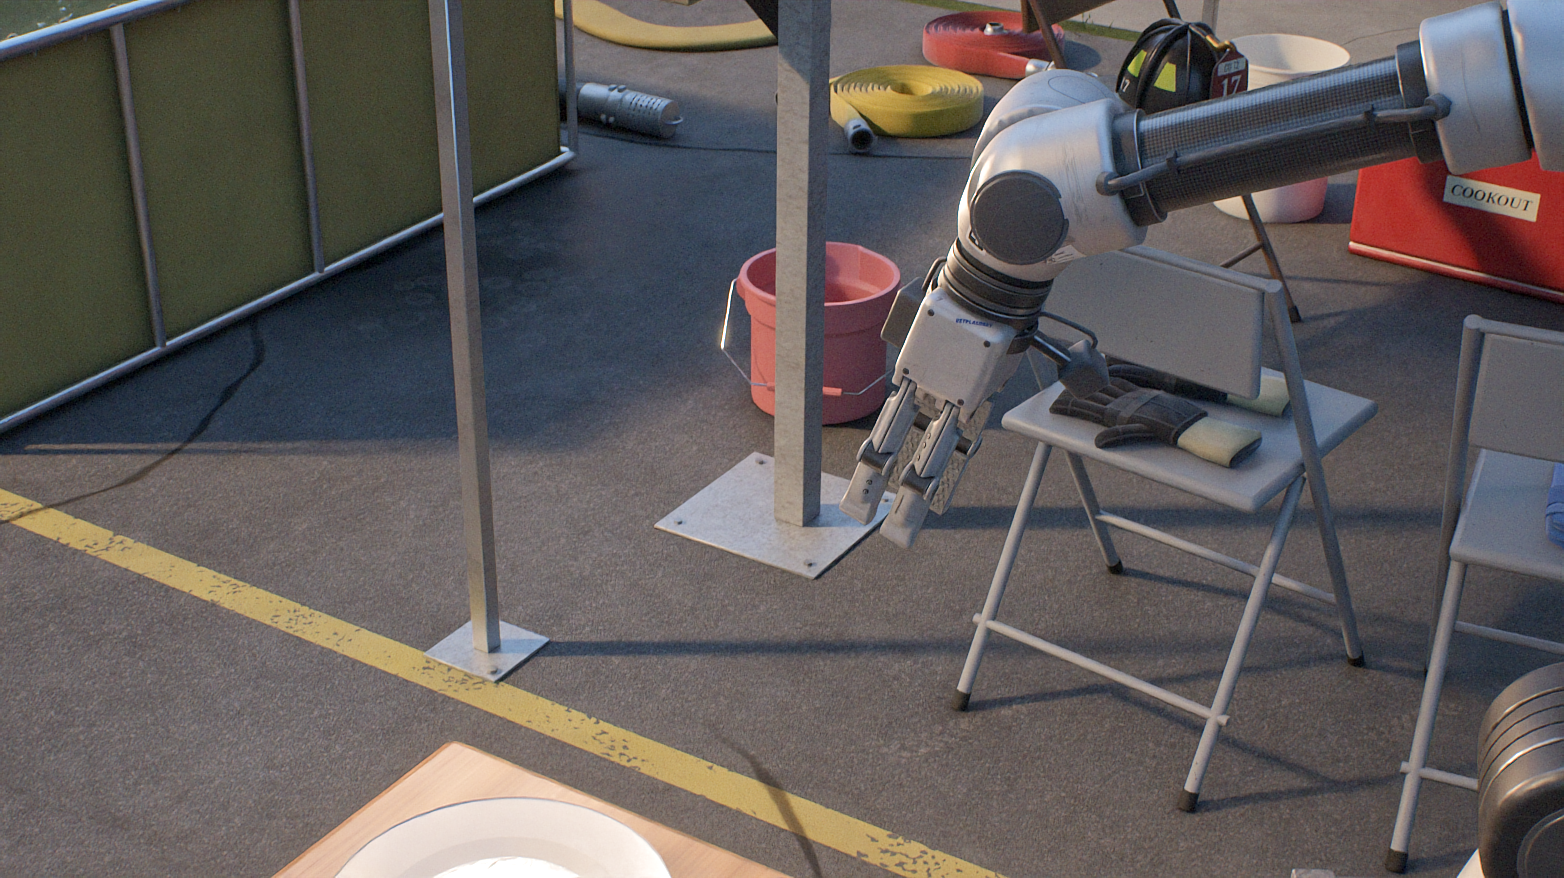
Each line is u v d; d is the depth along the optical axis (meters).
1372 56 6.043
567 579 3.436
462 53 2.812
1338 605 3.101
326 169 4.441
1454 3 6.549
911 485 1.270
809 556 3.498
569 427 3.920
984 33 5.955
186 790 2.924
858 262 4.059
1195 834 2.861
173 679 3.167
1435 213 4.558
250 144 4.231
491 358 4.183
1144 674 3.206
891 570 3.472
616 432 3.904
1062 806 2.913
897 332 1.268
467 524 3.136
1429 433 3.934
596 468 3.777
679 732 3.059
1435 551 3.546
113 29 3.825
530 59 4.947
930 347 1.234
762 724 3.079
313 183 4.372
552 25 4.987
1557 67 0.996
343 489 3.698
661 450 3.842
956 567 3.483
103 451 3.816
